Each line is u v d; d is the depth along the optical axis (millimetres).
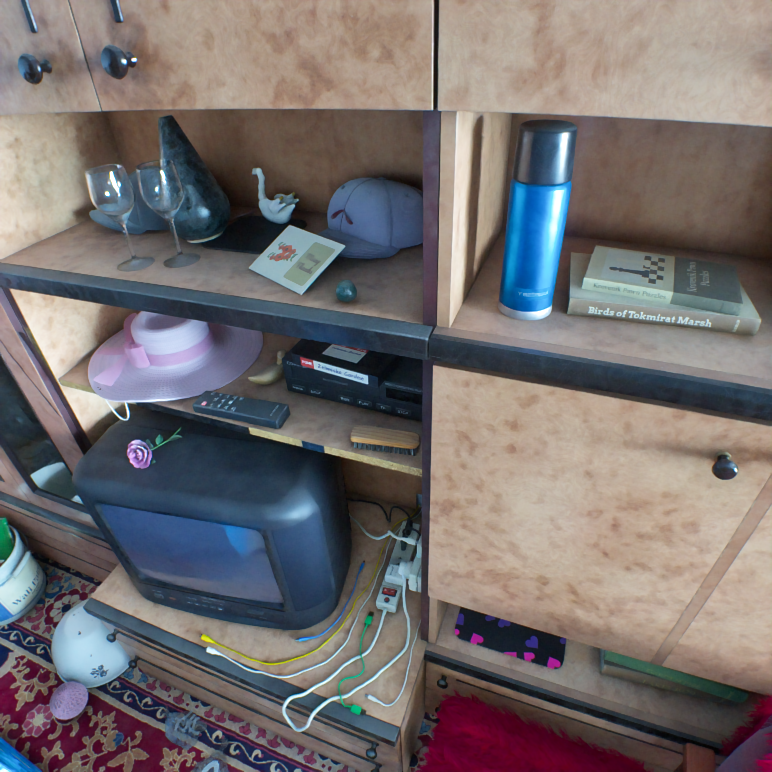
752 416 554
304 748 1422
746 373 564
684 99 419
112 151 1131
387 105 510
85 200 1093
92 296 838
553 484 738
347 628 1251
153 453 1126
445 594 1021
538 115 810
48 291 874
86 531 1525
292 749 1421
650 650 895
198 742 1440
